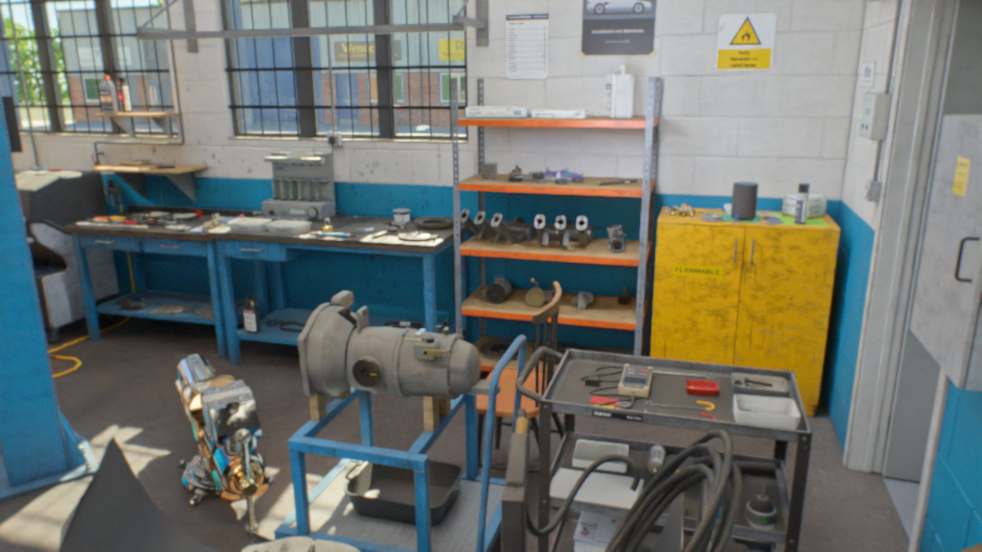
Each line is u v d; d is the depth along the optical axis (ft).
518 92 14.223
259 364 15.239
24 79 17.844
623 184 12.998
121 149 17.387
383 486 9.606
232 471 9.183
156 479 10.839
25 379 10.351
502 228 13.434
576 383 7.801
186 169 16.097
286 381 14.361
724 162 13.441
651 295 14.510
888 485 10.519
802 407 6.939
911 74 9.386
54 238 16.137
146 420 12.742
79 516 6.823
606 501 7.438
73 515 6.691
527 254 13.221
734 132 13.254
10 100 9.768
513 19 13.870
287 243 14.009
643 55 13.365
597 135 13.994
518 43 13.961
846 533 9.427
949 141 6.129
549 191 12.791
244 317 16.227
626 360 8.298
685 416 7.017
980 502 6.067
